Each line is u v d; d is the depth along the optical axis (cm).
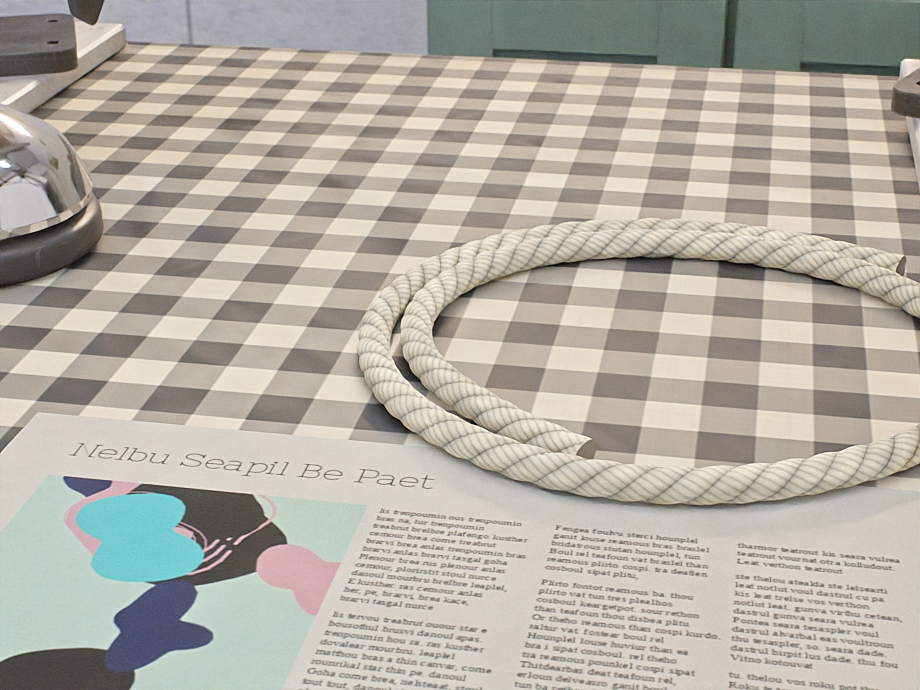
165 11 232.4
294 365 46.7
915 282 49.7
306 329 49.0
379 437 42.8
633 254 53.6
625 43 172.6
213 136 66.1
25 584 36.5
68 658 34.0
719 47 171.0
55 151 53.0
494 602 35.8
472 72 74.5
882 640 34.5
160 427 43.3
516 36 174.4
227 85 72.7
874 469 39.9
